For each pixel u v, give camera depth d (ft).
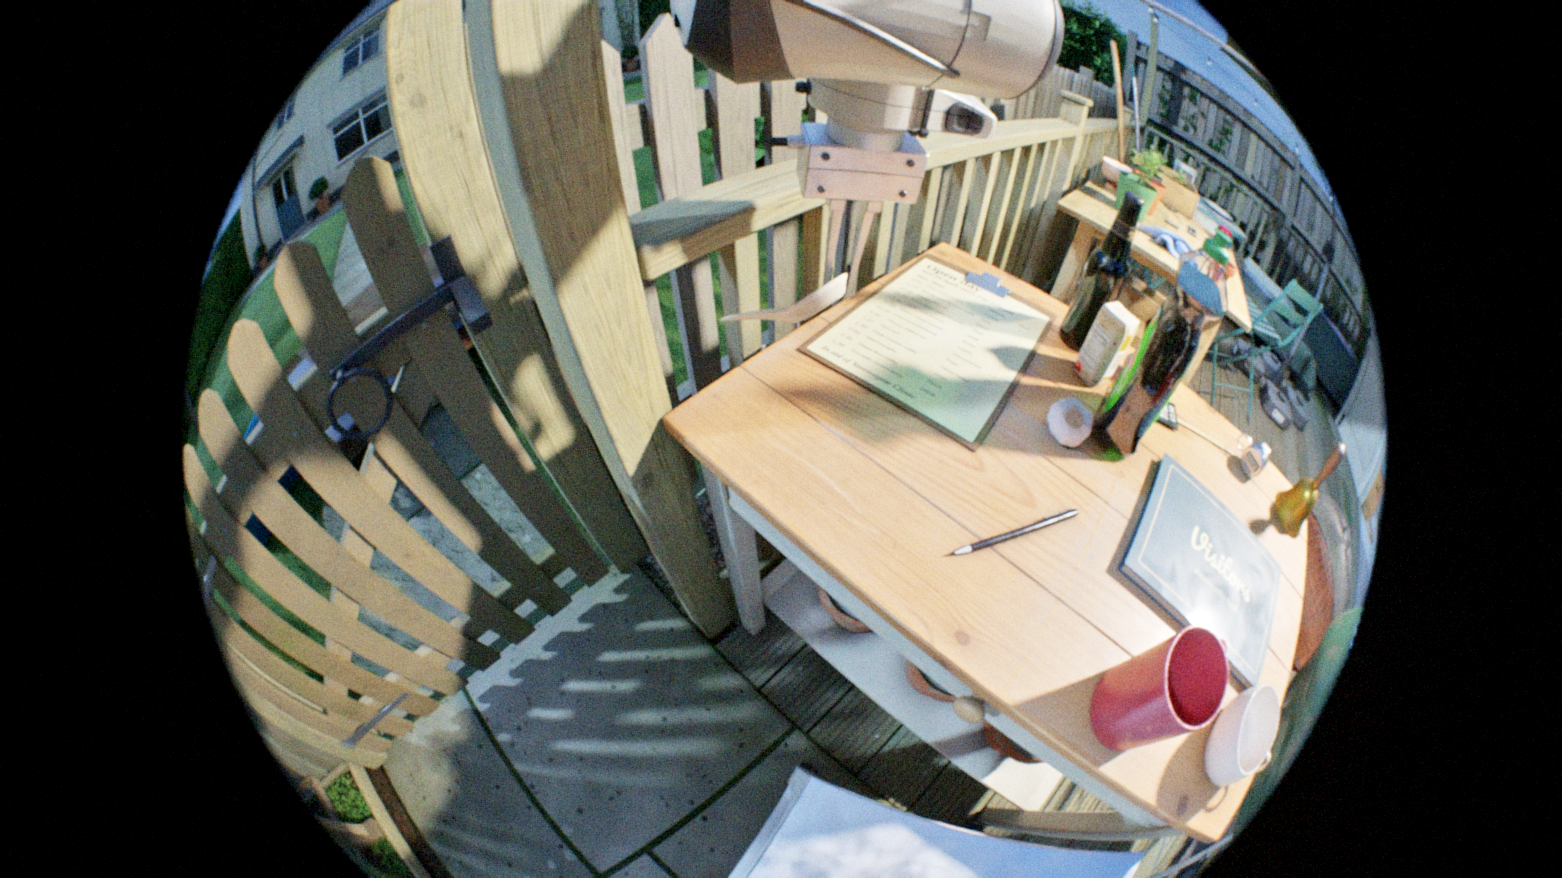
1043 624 1.064
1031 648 1.025
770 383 1.619
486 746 2.555
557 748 2.650
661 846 2.248
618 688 3.004
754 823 2.407
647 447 1.570
